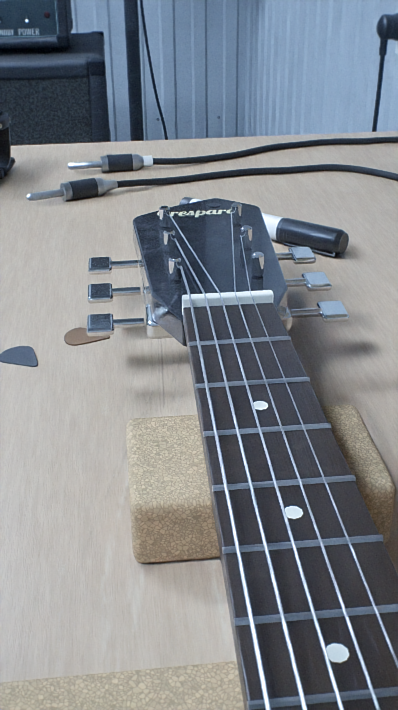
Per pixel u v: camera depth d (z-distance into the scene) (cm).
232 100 274.9
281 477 27.3
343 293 52.9
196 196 69.5
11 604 30.4
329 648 21.2
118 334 48.4
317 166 74.7
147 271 43.5
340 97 161.1
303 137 85.0
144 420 35.2
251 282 42.2
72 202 68.5
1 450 38.6
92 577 31.5
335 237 57.1
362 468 32.2
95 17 258.5
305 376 32.8
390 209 66.2
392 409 41.2
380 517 31.9
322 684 20.3
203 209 51.6
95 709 26.0
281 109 214.8
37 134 162.4
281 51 213.3
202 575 31.5
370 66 140.0
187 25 262.8
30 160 79.0
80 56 159.3
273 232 59.7
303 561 23.9
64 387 43.4
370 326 48.9
